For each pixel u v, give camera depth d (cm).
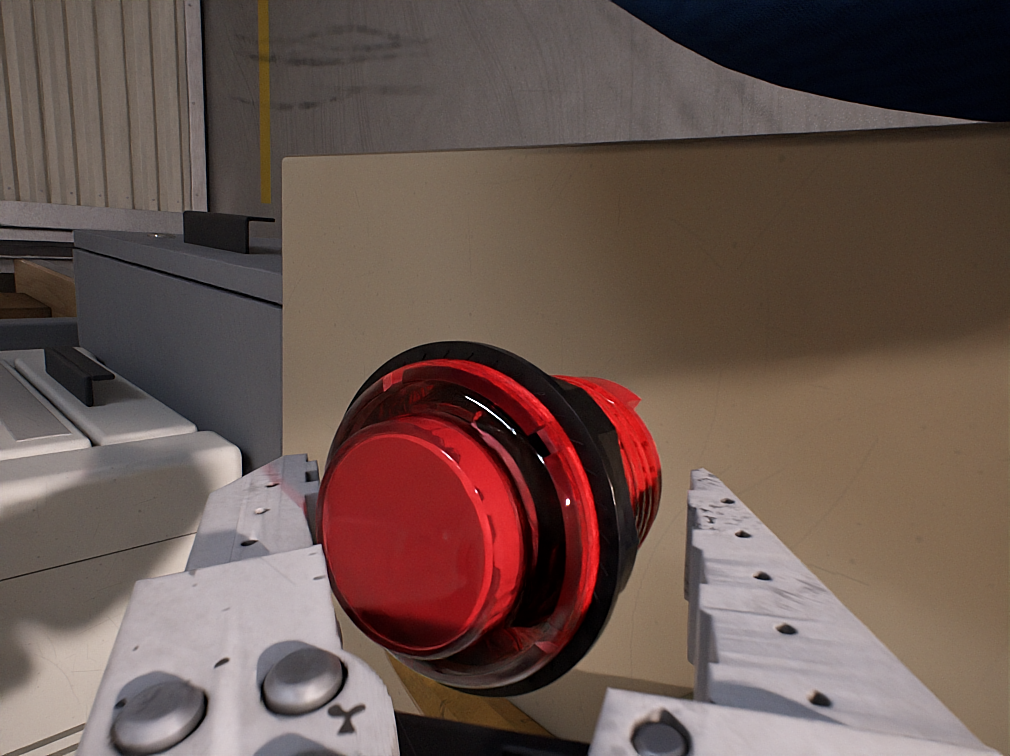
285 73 179.9
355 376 30.7
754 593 7.8
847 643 6.9
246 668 5.4
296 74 176.0
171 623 6.0
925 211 14.2
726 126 94.9
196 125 214.4
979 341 13.7
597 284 20.4
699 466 18.5
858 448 15.6
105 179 202.9
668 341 18.8
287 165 33.1
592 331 20.7
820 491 16.3
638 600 20.5
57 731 39.5
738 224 17.0
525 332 22.7
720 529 9.2
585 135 112.3
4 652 36.8
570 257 21.0
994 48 17.4
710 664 6.7
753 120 92.1
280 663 5.3
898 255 14.6
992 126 13.4
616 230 19.7
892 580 15.3
